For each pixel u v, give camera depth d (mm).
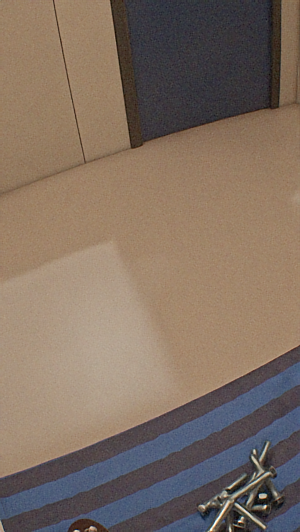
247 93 2287
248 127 2266
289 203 1792
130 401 1243
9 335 1448
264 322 1391
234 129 2259
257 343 1339
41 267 1663
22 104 1792
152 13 1764
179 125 2248
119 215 1833
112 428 1186
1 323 1487
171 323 1427
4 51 1592
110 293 1541
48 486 383
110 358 1354
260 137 2184
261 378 447
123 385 1283
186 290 1518
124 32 1756
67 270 1639
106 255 1674
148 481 383
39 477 389
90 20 1662
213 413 427
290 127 2245
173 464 393
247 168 1992
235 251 1625
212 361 1312
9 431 1194
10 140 1879
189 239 1693
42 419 1219
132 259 1646
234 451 396
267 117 2338
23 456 1135
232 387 444
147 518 356
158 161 2093
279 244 1629
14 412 1239
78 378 1312
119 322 1449
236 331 1379
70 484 384
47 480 387
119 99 1989
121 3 1653
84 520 263
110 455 404
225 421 419
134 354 1357
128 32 1764
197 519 350
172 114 2185
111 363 1341
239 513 350
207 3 1826
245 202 1819
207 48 2001
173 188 1929
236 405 430
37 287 1592
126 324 1441
